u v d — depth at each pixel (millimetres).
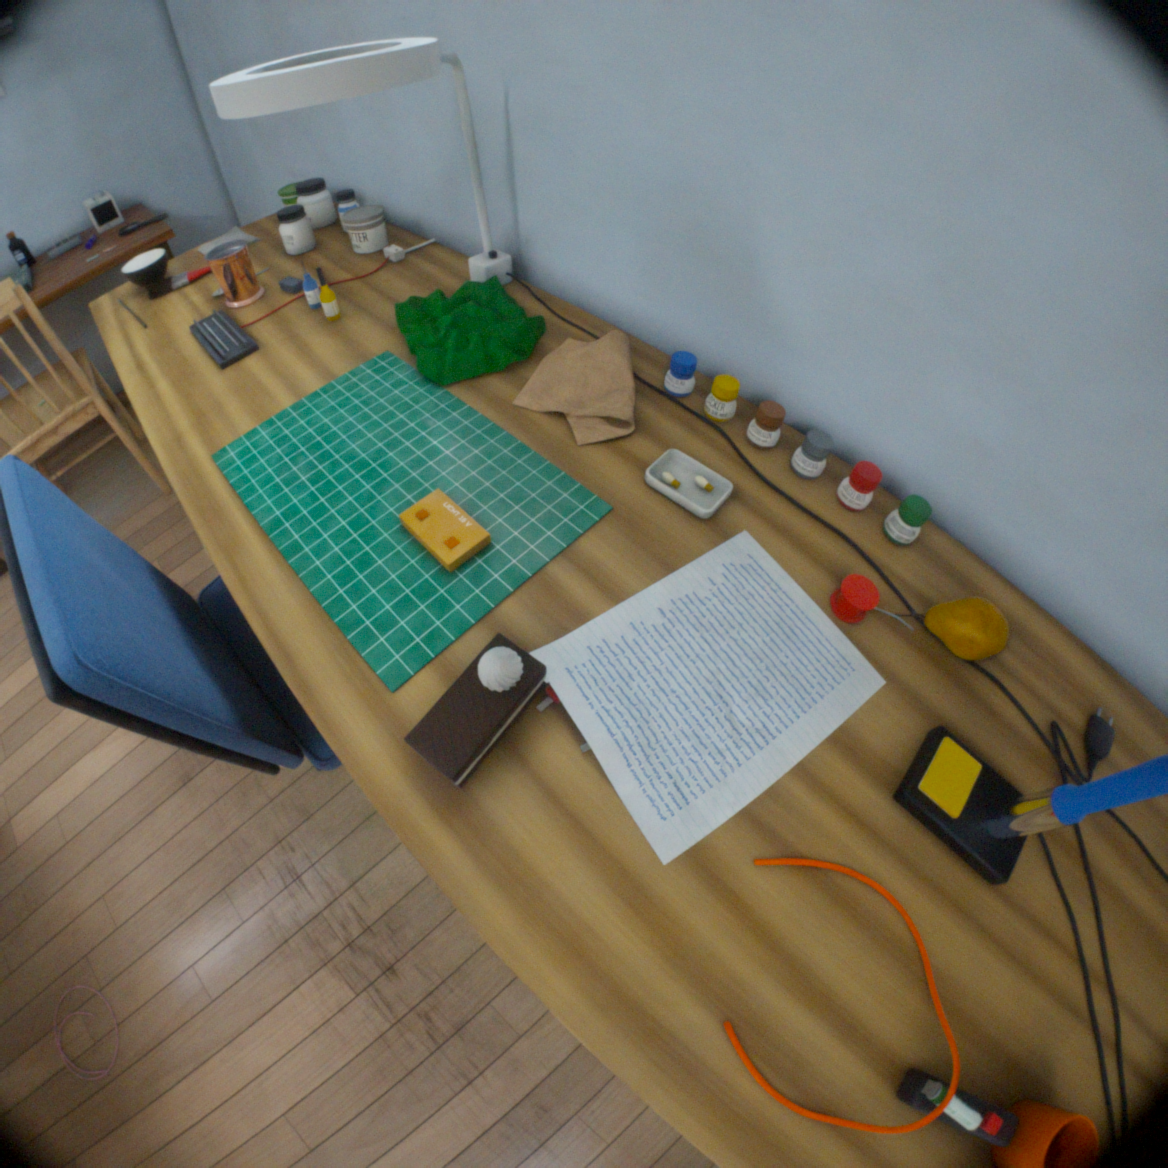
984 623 426
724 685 459
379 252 934
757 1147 261
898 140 355
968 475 508
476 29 560
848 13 303
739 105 433
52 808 1039
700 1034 309
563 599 507
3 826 993
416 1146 730
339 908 984
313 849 1049
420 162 840
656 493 581
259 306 835
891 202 398
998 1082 262
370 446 618
